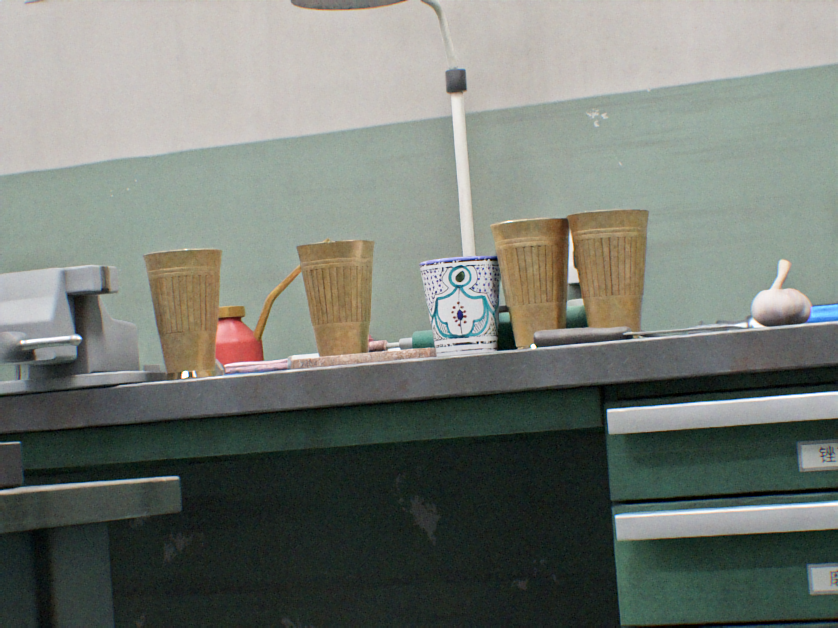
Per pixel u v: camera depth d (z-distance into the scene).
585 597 2.957
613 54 2.960
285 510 3.126
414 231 3.062
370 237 3.087
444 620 3.032
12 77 3.312
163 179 3.212
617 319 2.264
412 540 3.052
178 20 3.209
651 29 2.941
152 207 3.218
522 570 2.991
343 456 3.094
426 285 2.340
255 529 3.143
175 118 3.207
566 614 2.966
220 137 3.179
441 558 3.036
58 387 2.376
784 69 2.872
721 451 2.142
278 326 3.137
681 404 2.124
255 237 3.154
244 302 3.158
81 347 2.388
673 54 2.929
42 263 3.285
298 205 3.130
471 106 3.035
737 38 2.897
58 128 3.280
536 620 2.982
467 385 2.205
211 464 3.172
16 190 3.305
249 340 2.910
